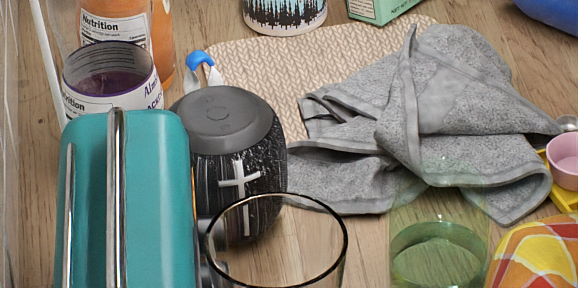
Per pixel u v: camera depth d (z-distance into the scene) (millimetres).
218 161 1106
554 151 1218
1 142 1130
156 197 983
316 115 1272
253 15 1371
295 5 1353
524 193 1198
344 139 1219
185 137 1049
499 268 1060
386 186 1213
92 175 1001
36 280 1152
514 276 1015
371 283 1138
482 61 1256
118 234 906
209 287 1051
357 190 1193
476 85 1237
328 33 1373
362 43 1360
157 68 1294
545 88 1308
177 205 982
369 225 1186
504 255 1061
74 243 955
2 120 1150
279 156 1133
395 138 1182
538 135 1252
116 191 935
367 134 1223
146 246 949
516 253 1036
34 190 1229
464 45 1258
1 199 1080
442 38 1263
